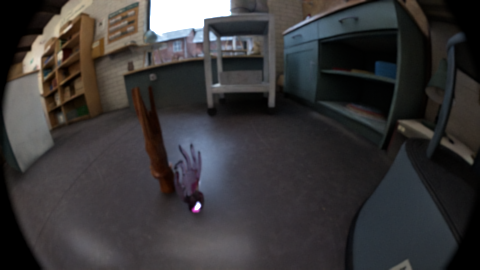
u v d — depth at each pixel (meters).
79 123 1.292
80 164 0.411
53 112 1.187
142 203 0.301
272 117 0.936
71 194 0.237
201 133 0.725
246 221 0.278
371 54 0.793
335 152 0.513
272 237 0.238
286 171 0.433
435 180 0.057
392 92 0.691
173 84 1.299
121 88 1.684
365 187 0.318
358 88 1.012
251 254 0.206
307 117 0.932
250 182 0.396
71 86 1.200
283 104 1.298
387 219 0.108
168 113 1.156
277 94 1.874
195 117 0.992
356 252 0.138
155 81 1.243
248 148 0.574
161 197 0.331
